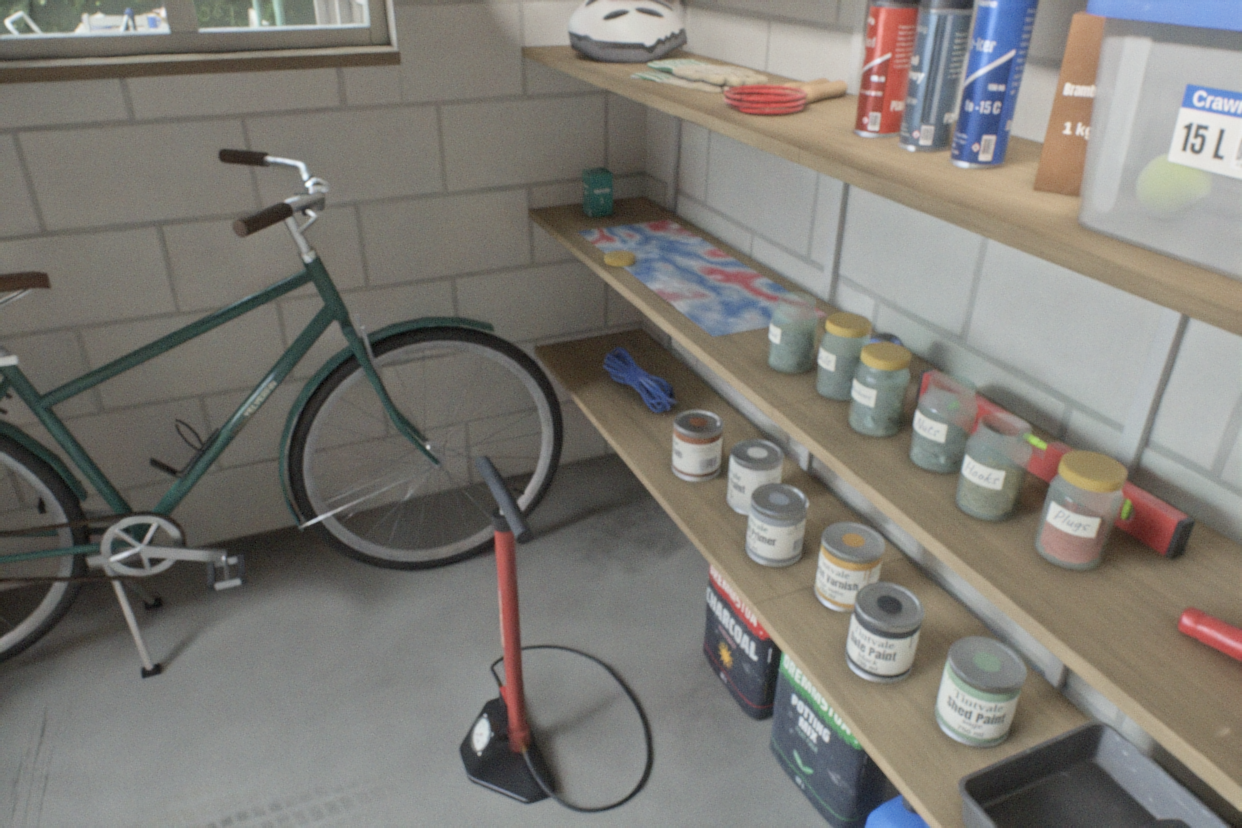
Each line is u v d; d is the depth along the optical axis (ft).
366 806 5.696
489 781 5.809
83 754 6.033
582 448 9.299
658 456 6.653
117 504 6.371
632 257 6.469
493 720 5.919
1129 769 4.085
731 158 6.743
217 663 6.780
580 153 7.845
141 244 6.746
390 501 8.636
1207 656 3.041
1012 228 2.952
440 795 5.772
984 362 4.779
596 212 7.507
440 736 6.190
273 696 6.497
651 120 7.862
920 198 3.318
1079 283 4.138
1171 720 2.795
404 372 8.090
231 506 7.987
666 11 6.280
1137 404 3.913
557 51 6.838
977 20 3.447
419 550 7.674
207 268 7.010
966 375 4.919
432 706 6.426
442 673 6.709
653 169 8.008
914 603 4.646
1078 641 3.100
